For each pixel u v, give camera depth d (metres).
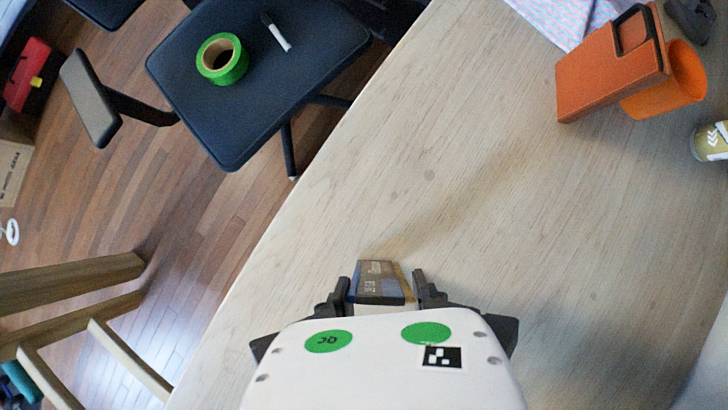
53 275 0.620
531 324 0.310
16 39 1.114
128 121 1.076
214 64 0.608
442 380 0.081
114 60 1.091
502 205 0.317
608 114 0.321
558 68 0.314
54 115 1.082
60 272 0.651
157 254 1.050
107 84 1.087
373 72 1.079
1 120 0.951
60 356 1.024
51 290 0.594
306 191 0.318
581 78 0.270
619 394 0.304
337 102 0.965
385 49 1.085
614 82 0.219
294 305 0.312
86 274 0.739
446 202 0.317
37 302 0.550
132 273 0.982
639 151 0.319
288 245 0.315
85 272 0.741
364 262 0.296
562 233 0.315
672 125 0.321
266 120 0.608
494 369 0.084
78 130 1.077
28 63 0.907
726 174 0.317
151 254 1.050
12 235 1.054
